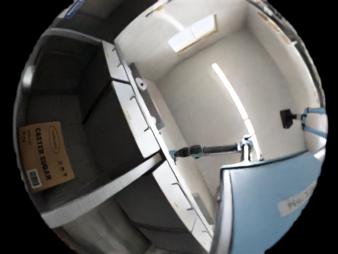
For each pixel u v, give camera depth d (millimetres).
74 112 771
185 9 987
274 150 1763
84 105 642
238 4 796
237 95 2067
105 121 522
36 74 359
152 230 514
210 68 2233
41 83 446
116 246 430
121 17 573
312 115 752
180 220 382
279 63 1325
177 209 399
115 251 378
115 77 477
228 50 1959
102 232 452
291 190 50
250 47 1687
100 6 469
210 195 2472
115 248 406
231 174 143
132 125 442
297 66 753
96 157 635
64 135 616
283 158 117
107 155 557
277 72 1491
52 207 247
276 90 1600
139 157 426
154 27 1199
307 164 57
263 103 1812
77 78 894
